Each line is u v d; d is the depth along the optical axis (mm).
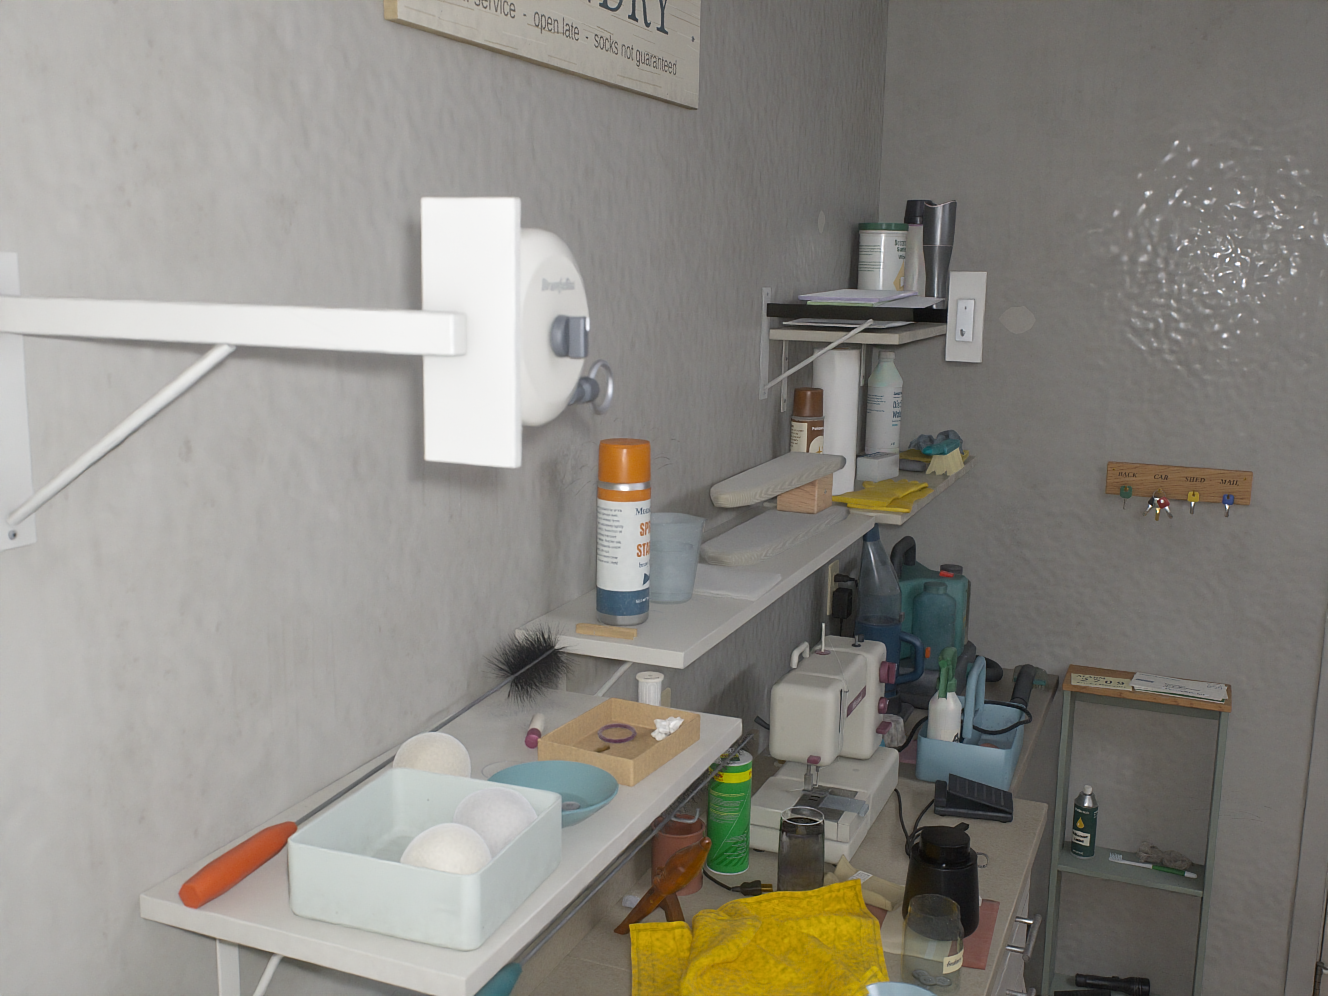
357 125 1219
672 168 1914
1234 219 2785
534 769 1254
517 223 726
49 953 965
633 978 1705
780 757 2055
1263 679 2908
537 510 1616
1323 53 2674
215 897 1031
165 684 1051
